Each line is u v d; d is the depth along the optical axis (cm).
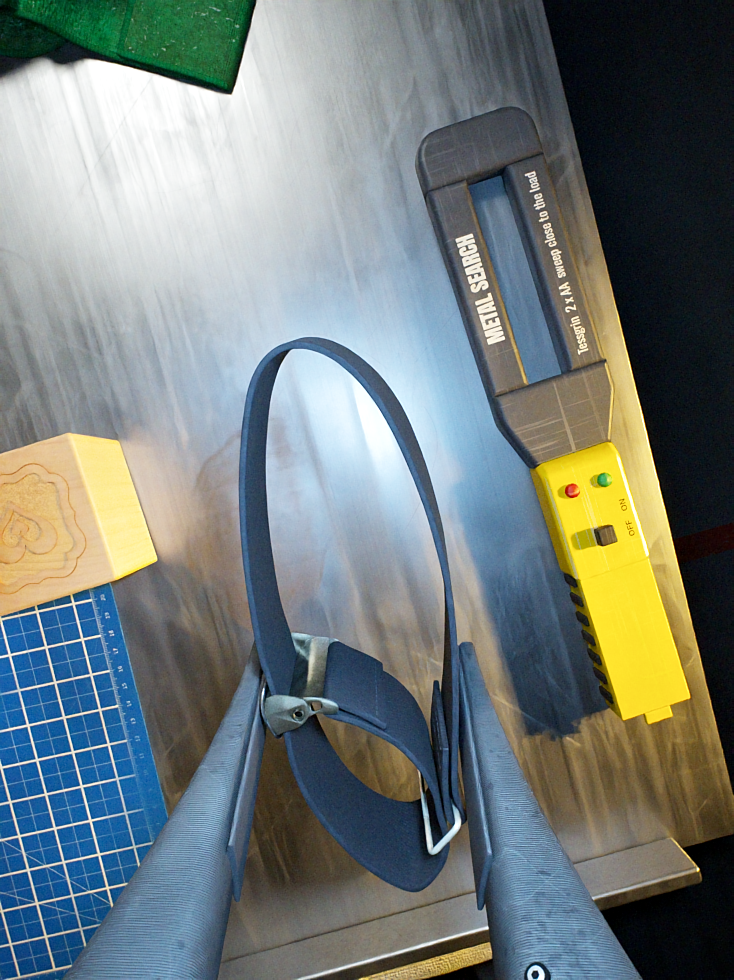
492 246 47.7
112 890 50.4
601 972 9.9
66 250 47.0
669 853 49.5
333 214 47.3
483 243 45.8
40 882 50.2
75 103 46.3
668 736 50.8
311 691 14.4
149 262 47.2
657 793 51.1
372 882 51.1
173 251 47.2
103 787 49.7
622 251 132.6
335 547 49.1
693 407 135.3
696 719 50.7
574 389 46.4
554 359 48.4
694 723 50.7
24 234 46.9
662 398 135.0
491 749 13.5
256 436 14.3
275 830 50.6
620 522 46.4
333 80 46.6
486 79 46.8
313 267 47.5
